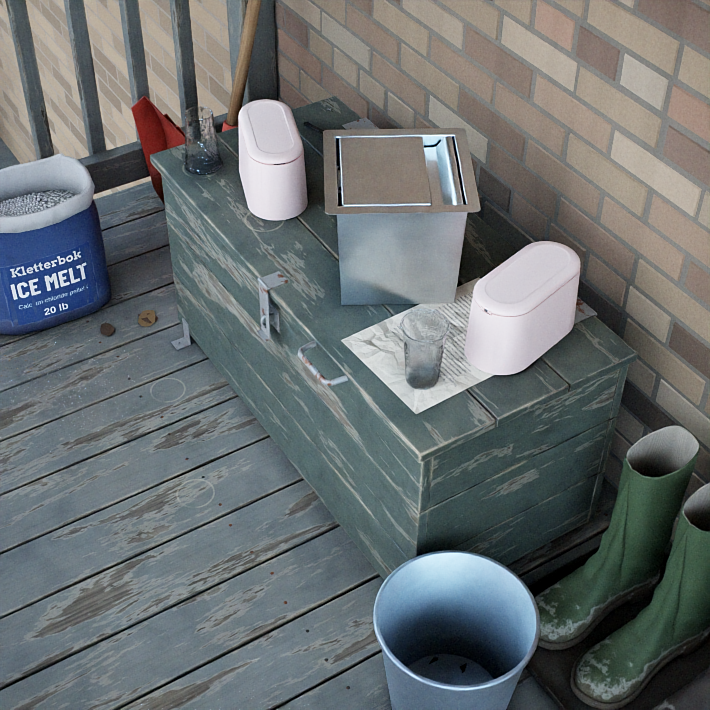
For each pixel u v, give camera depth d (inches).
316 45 112.26
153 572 88.85
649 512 79.41
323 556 90.01
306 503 93.77
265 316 86.13
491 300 74.87
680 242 78.53
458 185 78.57
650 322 84.12
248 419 100.45
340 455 85.44
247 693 81.54
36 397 102.25
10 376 104.08
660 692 81.57
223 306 95.74
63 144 203.01
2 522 92.27
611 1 76.10
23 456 97.30
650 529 80.82
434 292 82.09
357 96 108.85
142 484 95.15
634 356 79.31
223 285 94.15
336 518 90.85
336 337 80.26
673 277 80.33
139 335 108.05
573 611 83.74
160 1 141.67
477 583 79.13
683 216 77.45
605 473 95.97
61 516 92.73
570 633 83.42
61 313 107.91
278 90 122.89
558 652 83.85
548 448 81.33
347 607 86.71
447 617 81.54
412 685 72.71
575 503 88.14
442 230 78.31
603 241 85.48
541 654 83.72
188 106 119.86
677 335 82.08
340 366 78.22
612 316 87.83
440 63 95.25
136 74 114.50
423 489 75.82
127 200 123.21
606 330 80.91
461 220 77.78
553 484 84.66
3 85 224.98
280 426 94.31
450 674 82.52
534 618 74.83
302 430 90.41
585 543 91.04
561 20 80.78
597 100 80.51
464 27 90.90
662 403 86.36
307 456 91.44
